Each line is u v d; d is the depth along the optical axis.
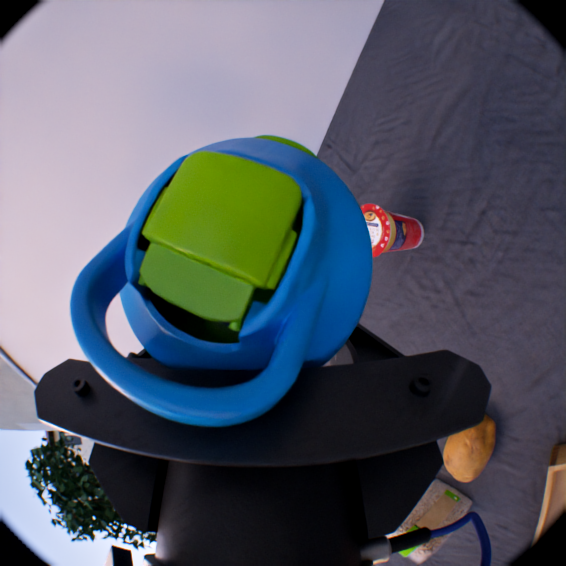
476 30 0.163
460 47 0.203
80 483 4.126
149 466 0.056
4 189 0.265
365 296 0.058
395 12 0.263
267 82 0.378
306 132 0.494
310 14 0.283
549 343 0.185
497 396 0.246
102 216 0.438
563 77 0.087
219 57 0.310
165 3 0.195
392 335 0.424
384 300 0.436
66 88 0.225
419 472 0.051
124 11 0.176
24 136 0.232
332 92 0.434
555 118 0.129
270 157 0.050
